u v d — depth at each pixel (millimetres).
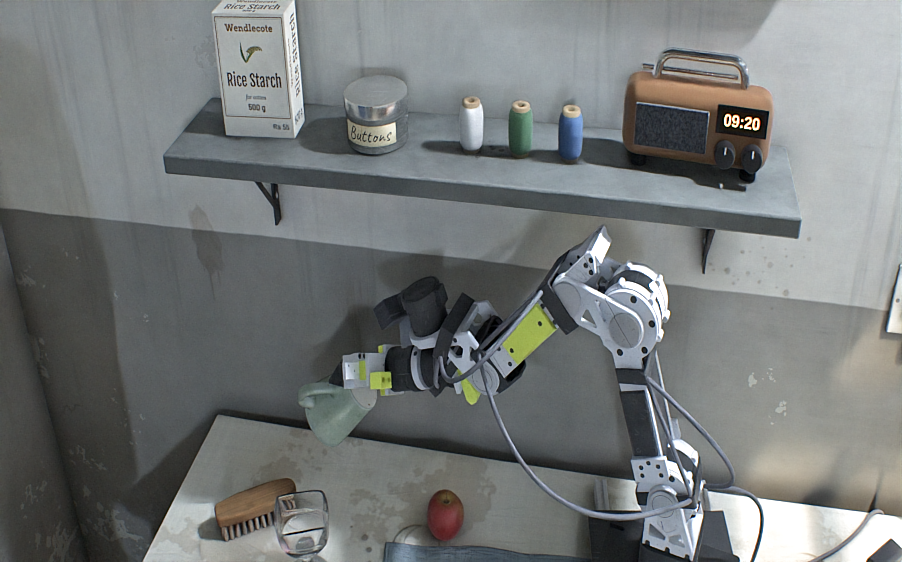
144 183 1503
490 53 1269
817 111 1196
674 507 1176
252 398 1661
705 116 1126
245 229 1498
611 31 1216
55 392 1783
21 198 1581
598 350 1445
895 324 1296
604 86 1253
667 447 1242
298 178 1226
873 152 1201
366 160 1224
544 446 1556
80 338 1698
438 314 1304
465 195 1180
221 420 1648
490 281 1435
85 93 1451
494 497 1493
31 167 1544
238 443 1602
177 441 1759
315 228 1465
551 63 1256
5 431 1673
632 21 1203
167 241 1546
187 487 1525
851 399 1378
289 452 1583
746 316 1357
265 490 1457
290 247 1493
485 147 1241
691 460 1233
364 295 1501
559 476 1523
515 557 1395
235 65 1244
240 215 1487
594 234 1175
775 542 1397
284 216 1469
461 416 1568
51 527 1844
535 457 1571
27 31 1423
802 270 1303
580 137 1185
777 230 1101
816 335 1344
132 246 1569
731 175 1169
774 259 1306
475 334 1345
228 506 1433
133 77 1417
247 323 1585
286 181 1232
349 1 1282
